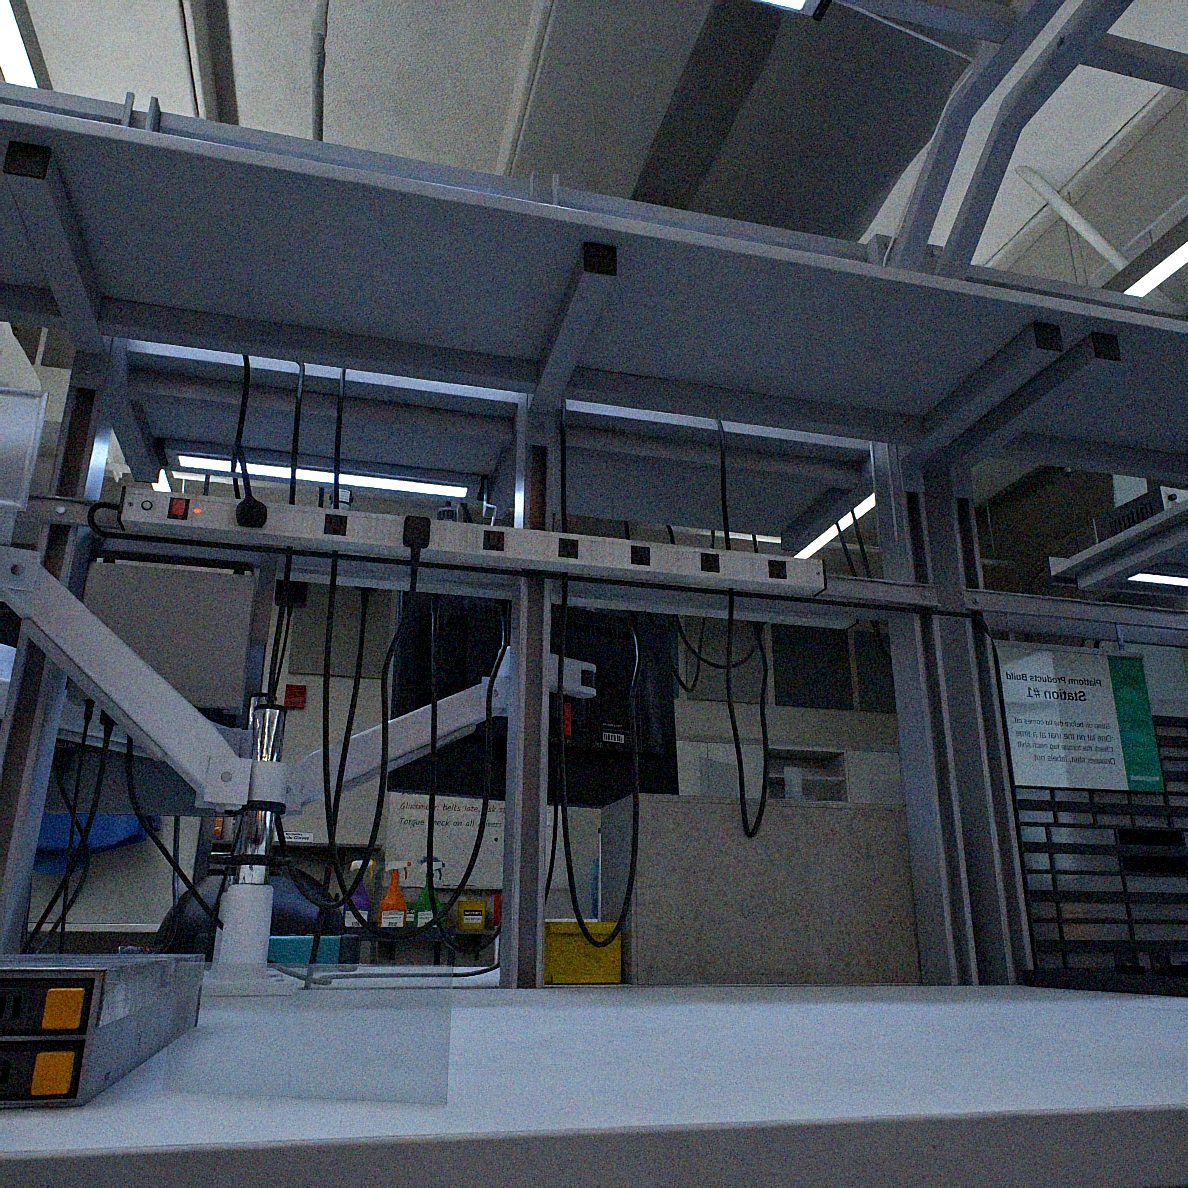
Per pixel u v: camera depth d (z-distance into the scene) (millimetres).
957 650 1489
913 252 1584
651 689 1710
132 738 1074
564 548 1296
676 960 1293
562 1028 637
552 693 1548
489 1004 870
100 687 1047
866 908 1381
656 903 1310
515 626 1330
